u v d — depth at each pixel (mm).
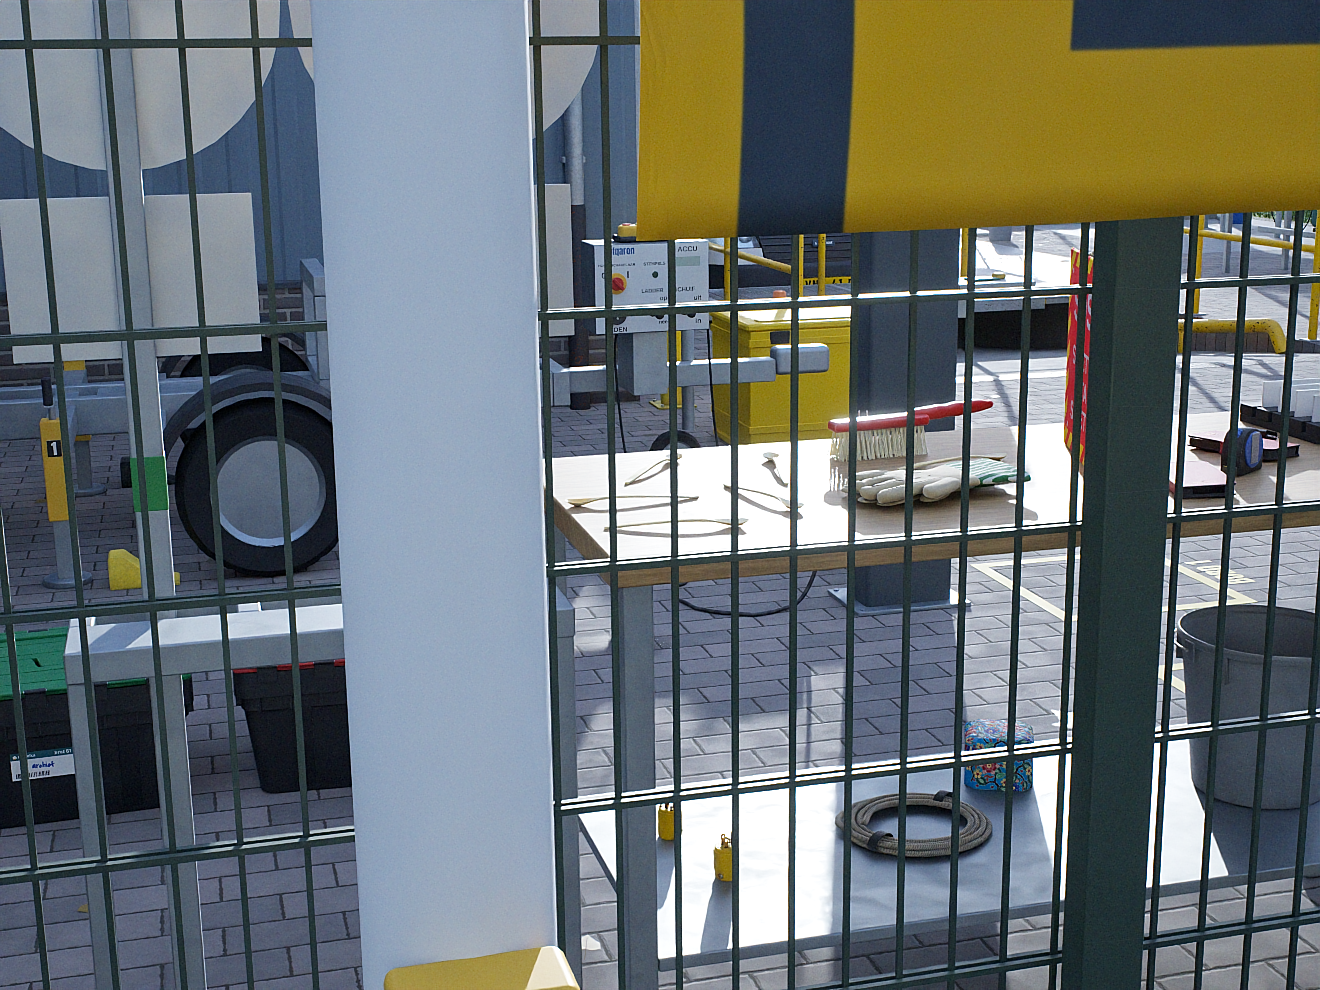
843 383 6852
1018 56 770
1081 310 1429
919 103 767
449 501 713
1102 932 1512
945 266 4693
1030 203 791
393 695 734
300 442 5190
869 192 773
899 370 4724
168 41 1192
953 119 772
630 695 2207
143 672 2086
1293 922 1620
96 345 2174
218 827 3500
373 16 670
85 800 2111
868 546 1418
